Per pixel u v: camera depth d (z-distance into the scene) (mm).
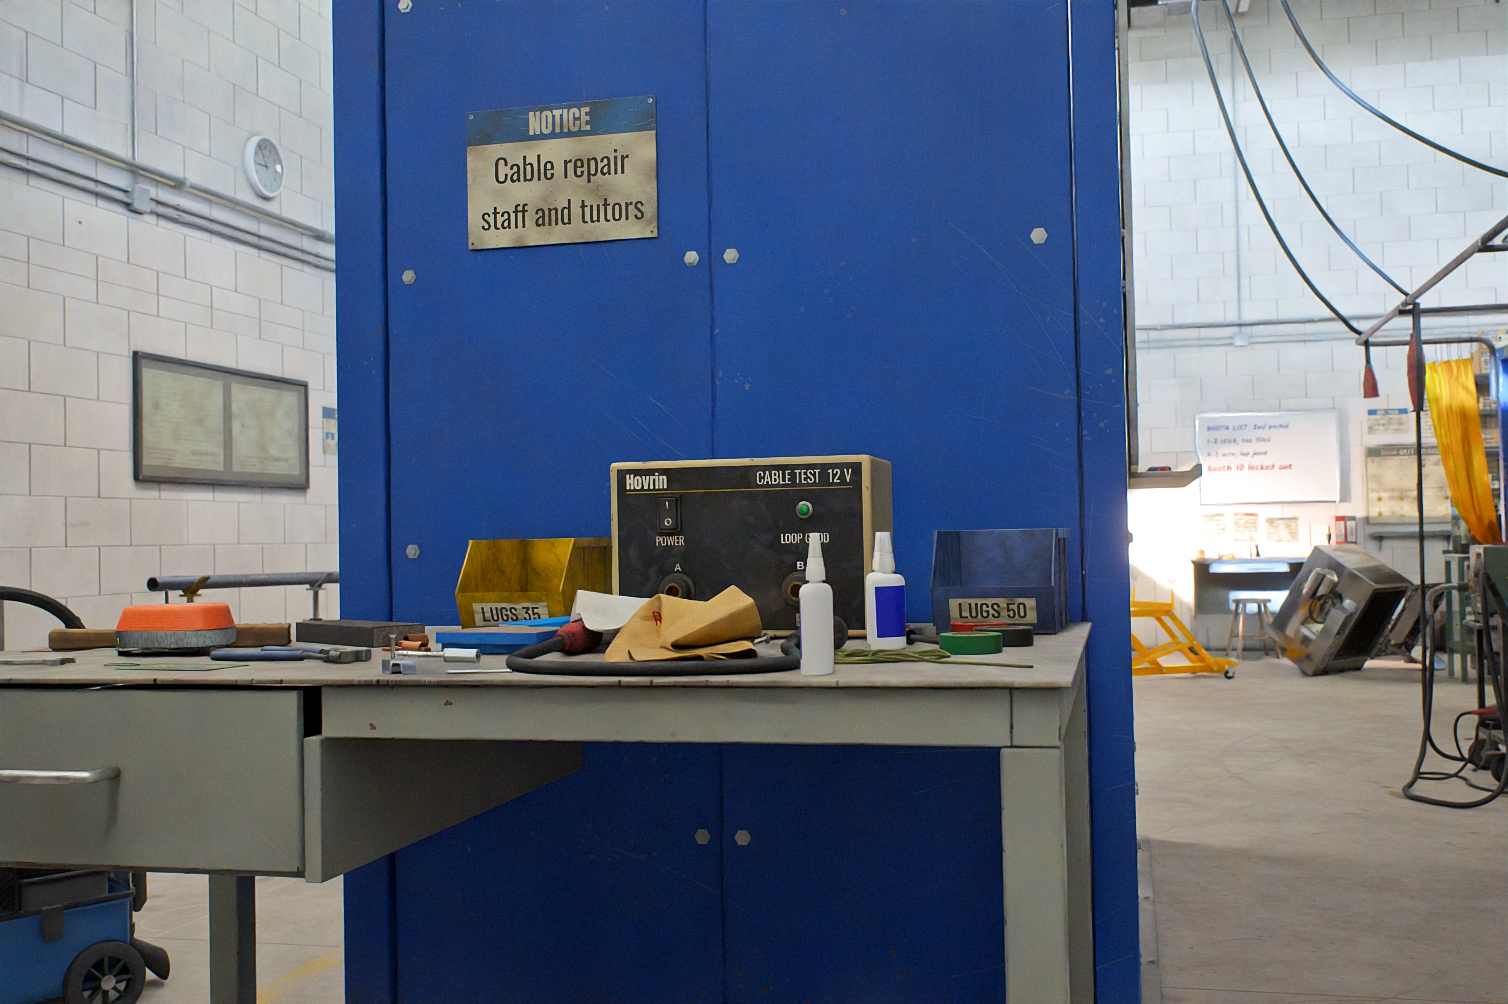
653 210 2212
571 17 2253
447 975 2267
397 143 2316
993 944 2077
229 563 7168
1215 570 11577
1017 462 2083
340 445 2317
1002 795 1242
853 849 2126
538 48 2264
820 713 1278
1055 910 1228
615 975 2205
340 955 3677
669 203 2210
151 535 6599
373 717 1375
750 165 2183
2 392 5743
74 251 6161
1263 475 12165
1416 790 5655
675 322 2204
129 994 3226
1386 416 11963
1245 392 12222
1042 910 1231
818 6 2164
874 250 2137
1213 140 12323
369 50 2319
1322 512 12064
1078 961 1933
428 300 2298
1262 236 12217
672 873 2188
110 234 6383
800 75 2168
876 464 1791
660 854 2193
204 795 1410
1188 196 12361
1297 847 4694
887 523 1863
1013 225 2092
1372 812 5240
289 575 6966
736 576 1782
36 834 1452
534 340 2256
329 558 8071
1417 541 11893
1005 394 2089
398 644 1728
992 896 2079
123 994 3216
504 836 2251
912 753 2109
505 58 2277
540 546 2158
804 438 2155
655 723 1312
